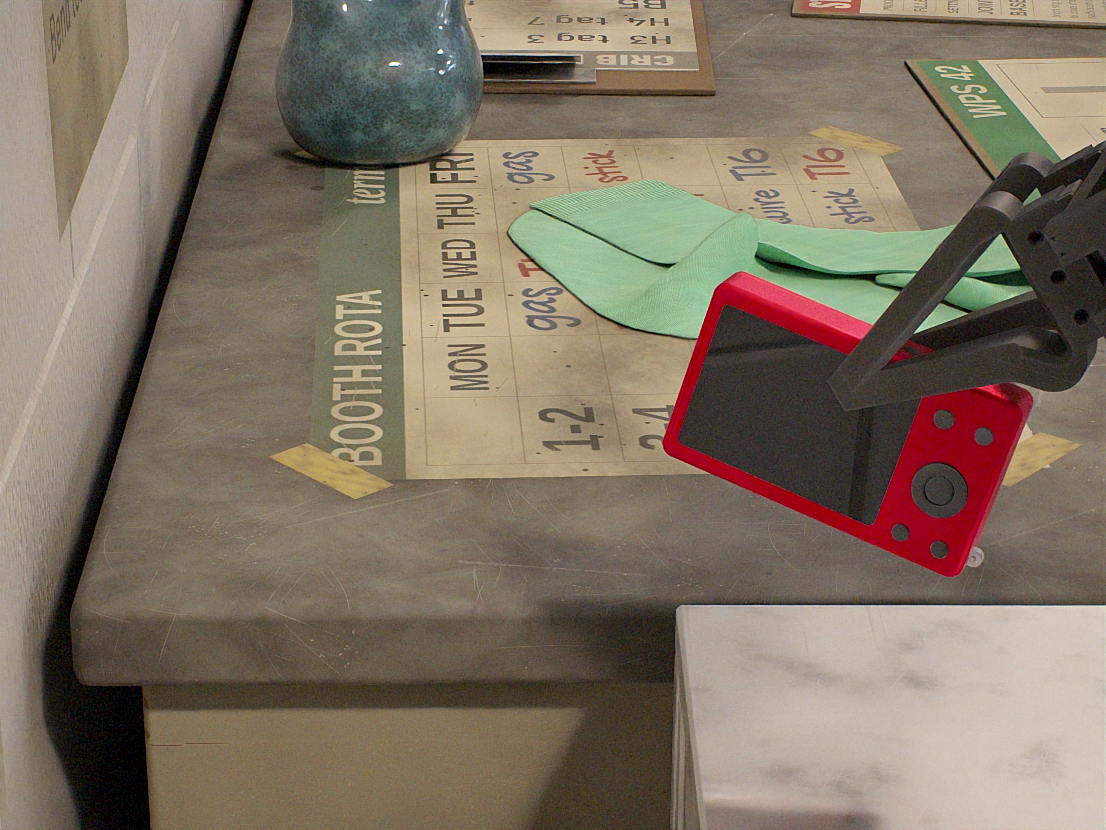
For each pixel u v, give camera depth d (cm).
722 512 96.2
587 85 143.2
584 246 120.5
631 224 122.6
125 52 113.7
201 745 93.5
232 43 165.4
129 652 90.0
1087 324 71.5
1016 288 115.9
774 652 84.1
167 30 131.0
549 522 95.3
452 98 129.4
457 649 90.2
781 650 84.2
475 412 104.0
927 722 80.2
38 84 92.8
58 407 97.2
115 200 112.3
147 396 105.4
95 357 106.6
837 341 76.8
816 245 120.8
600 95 142.8
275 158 132.7
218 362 108.7
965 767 77.8
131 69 117.8
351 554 92.9
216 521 95.2
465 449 100.8
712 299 77.9
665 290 112.1
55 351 96.6
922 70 146.6
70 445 100.1
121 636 89.7
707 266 112.8
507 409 104.3
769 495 78.8
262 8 158.3
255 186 128.7
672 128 137.6
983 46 151.9
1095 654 84.1
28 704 90.9
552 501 96.9
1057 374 72.2
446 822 94.9
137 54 119.8
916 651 84.2
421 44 128.4
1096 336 71.5
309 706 93.0
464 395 105.5
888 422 76.9
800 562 92.6
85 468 104.0
